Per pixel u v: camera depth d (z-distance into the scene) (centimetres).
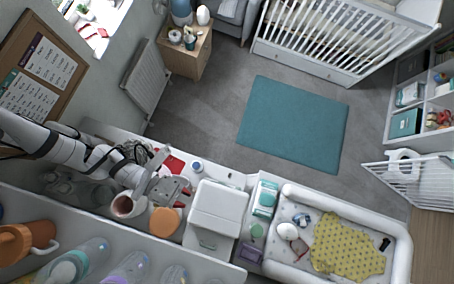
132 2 104.3
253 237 94.4
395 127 200.4
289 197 94.3
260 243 94.1
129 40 120.3
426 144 177.2
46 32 71.0
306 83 214.0
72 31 82.0
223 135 194.0
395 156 187.4
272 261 88.4
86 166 50.4
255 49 207.5
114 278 31.0
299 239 93.2
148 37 139.7
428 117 170.8
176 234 94.4
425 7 145.5
